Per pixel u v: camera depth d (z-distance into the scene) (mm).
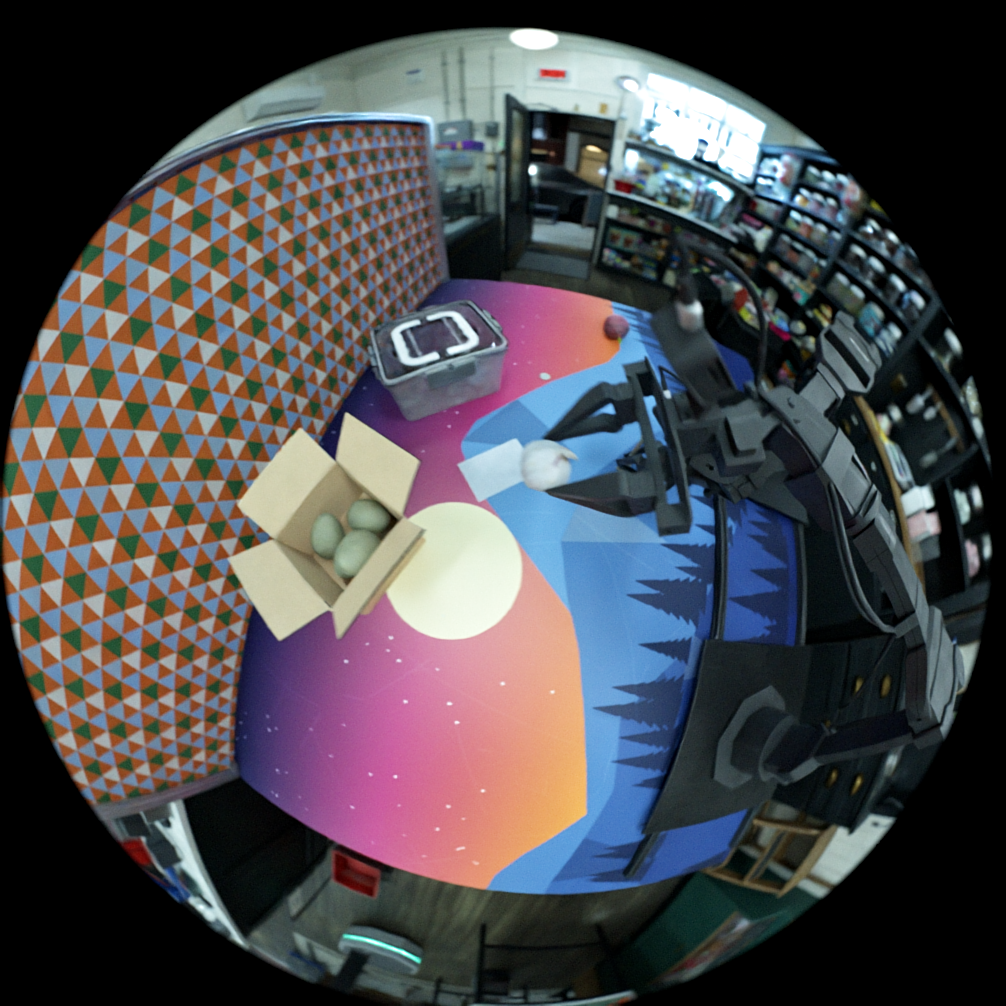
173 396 173
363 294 461
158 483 184
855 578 78
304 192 162
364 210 303
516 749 336
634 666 375
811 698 558
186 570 248
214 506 294
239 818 260
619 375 577
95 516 85
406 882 588
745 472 161
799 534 421
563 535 448
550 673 377
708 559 429
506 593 418
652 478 177
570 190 2794
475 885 219
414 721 350
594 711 354
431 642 393
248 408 315
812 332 851
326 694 357
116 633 106
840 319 107
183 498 232
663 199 1209
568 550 439
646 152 767
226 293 177
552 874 229
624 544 441
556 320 655
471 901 543
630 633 393
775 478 462
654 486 175
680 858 205
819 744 126
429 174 364
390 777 312
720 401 533
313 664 373
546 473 234
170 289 89
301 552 395
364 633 395
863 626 454
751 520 454
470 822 284
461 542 445
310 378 430
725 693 322
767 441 155
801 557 403
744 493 273
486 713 357
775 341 1075
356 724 343
